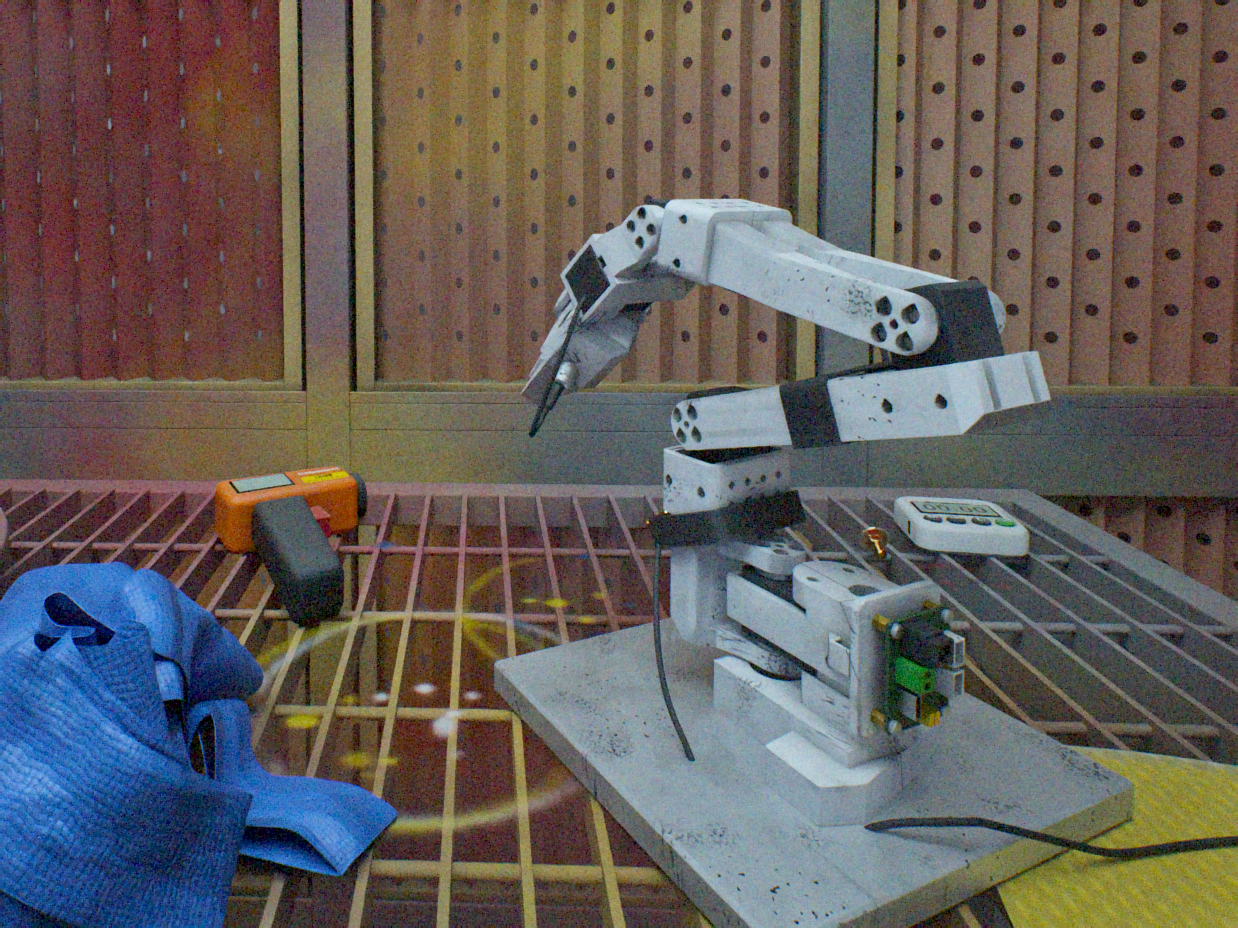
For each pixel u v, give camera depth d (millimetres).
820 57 958
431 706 1006
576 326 461
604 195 988
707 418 393
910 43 949
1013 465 946
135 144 1010
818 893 294
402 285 995
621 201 967
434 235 984
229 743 363
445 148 995
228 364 999
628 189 978
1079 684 467
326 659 993
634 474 966
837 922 283
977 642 509
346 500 645
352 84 1006
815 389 340
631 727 386
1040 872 323
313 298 974
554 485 764
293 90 974
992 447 947
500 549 630
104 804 274
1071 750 369
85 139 999
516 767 385
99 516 726
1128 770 379
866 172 939
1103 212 950
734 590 395
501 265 984
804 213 954
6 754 280
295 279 984
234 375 1002
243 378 1012
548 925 995
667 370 989
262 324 1000
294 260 983
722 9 970
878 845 316
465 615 532
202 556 613
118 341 1003
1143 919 302
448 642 1023
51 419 995
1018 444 945
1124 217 962
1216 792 365
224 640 391
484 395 970
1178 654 477
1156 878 320
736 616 394
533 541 1005
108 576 432
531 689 416
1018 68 953
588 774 366
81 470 996
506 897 1006
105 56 1011
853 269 368
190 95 987
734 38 958
